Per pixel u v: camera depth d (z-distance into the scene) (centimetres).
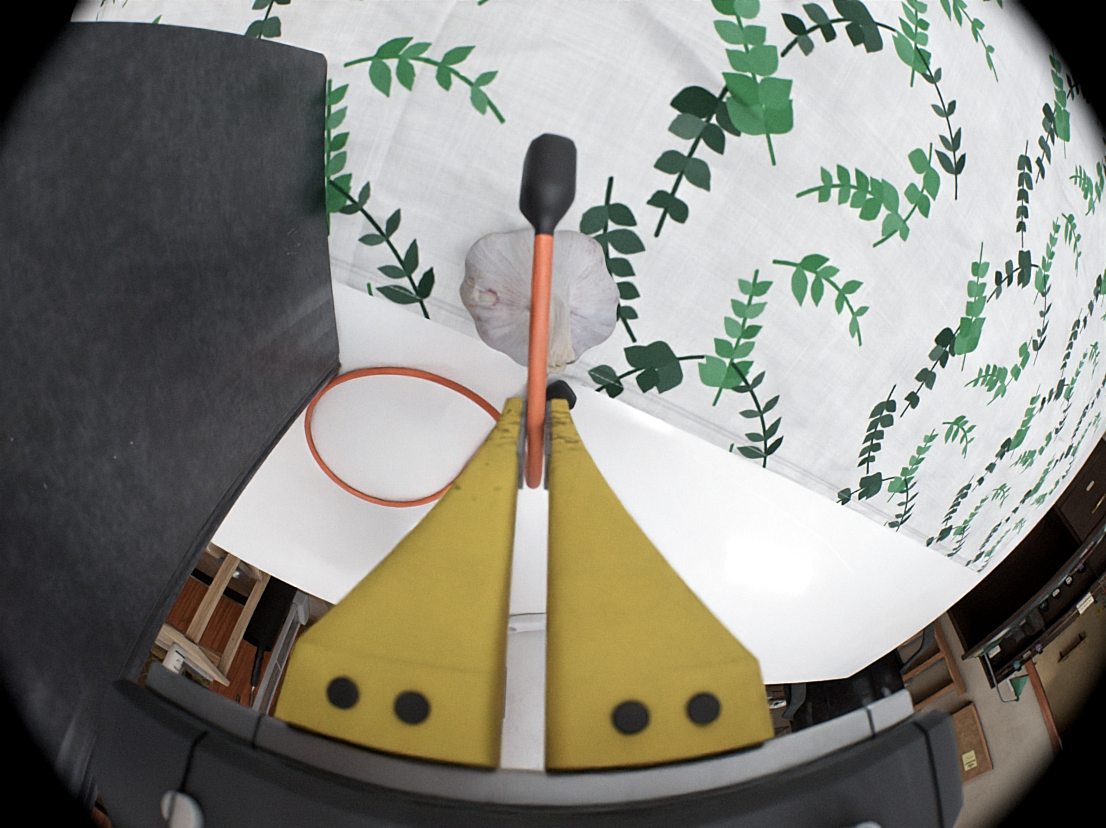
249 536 30.8
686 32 11.0
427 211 15.8
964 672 146.5
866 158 12.8
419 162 14.6
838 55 10.2
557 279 13.1
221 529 31.0
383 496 25.7
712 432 21.7
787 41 10.4
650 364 19.6
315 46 11.1
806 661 45.0
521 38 11.6
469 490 7.0
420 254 16.9
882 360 18.5
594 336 15.0
